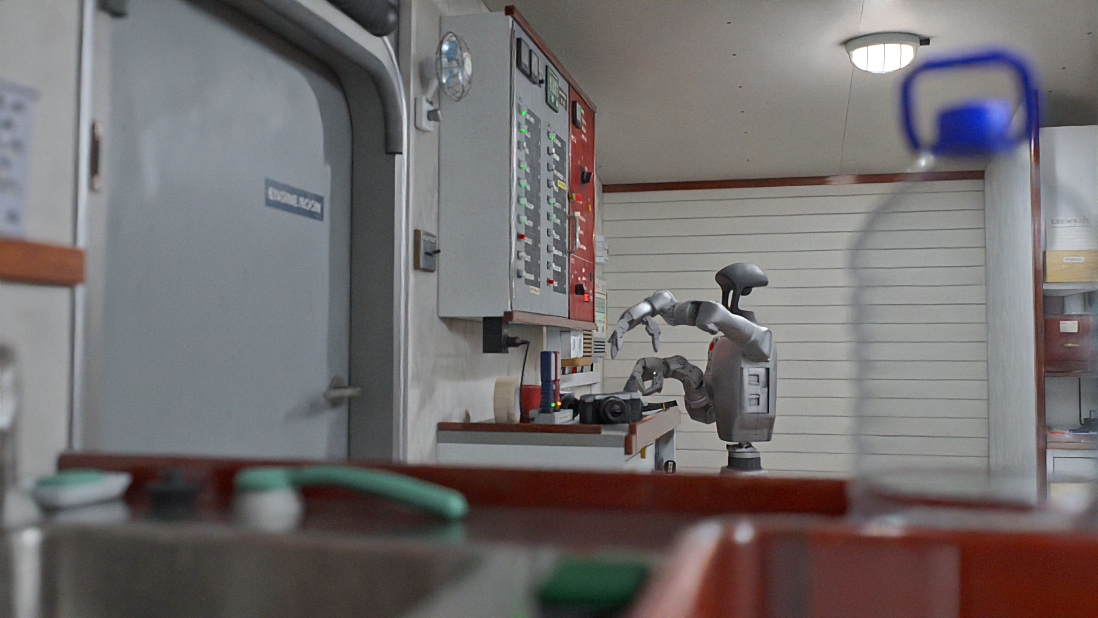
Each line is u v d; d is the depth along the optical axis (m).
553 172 2.597
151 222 1.398
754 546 0.629
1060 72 2.947
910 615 0.608
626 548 0.751
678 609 0.433
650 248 4.117
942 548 0.605
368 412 2.002
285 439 1.762
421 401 2.130
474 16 2.242
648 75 3.077
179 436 1.457
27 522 0.845
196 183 1.505
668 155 3.811
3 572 0.806
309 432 1.850
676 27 2.719
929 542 0.608
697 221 4.075
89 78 1.124
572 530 0.826
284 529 0.827
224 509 0.929
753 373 2.553
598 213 4.094
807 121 3.422
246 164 1.644
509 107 2.213
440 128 2.249
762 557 0.629
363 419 2.004
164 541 0.831
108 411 1.305
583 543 0.771
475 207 2.220
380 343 2.002
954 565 0.603
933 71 0.668
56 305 1.071
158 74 1.415
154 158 1.405
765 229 4.007
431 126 2.144
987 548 0.599
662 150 3.762
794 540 0.627
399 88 2.033
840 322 3.918
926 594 0.606
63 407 1.080
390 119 1.990
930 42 2.771
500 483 0.944
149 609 0.828
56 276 1.046
